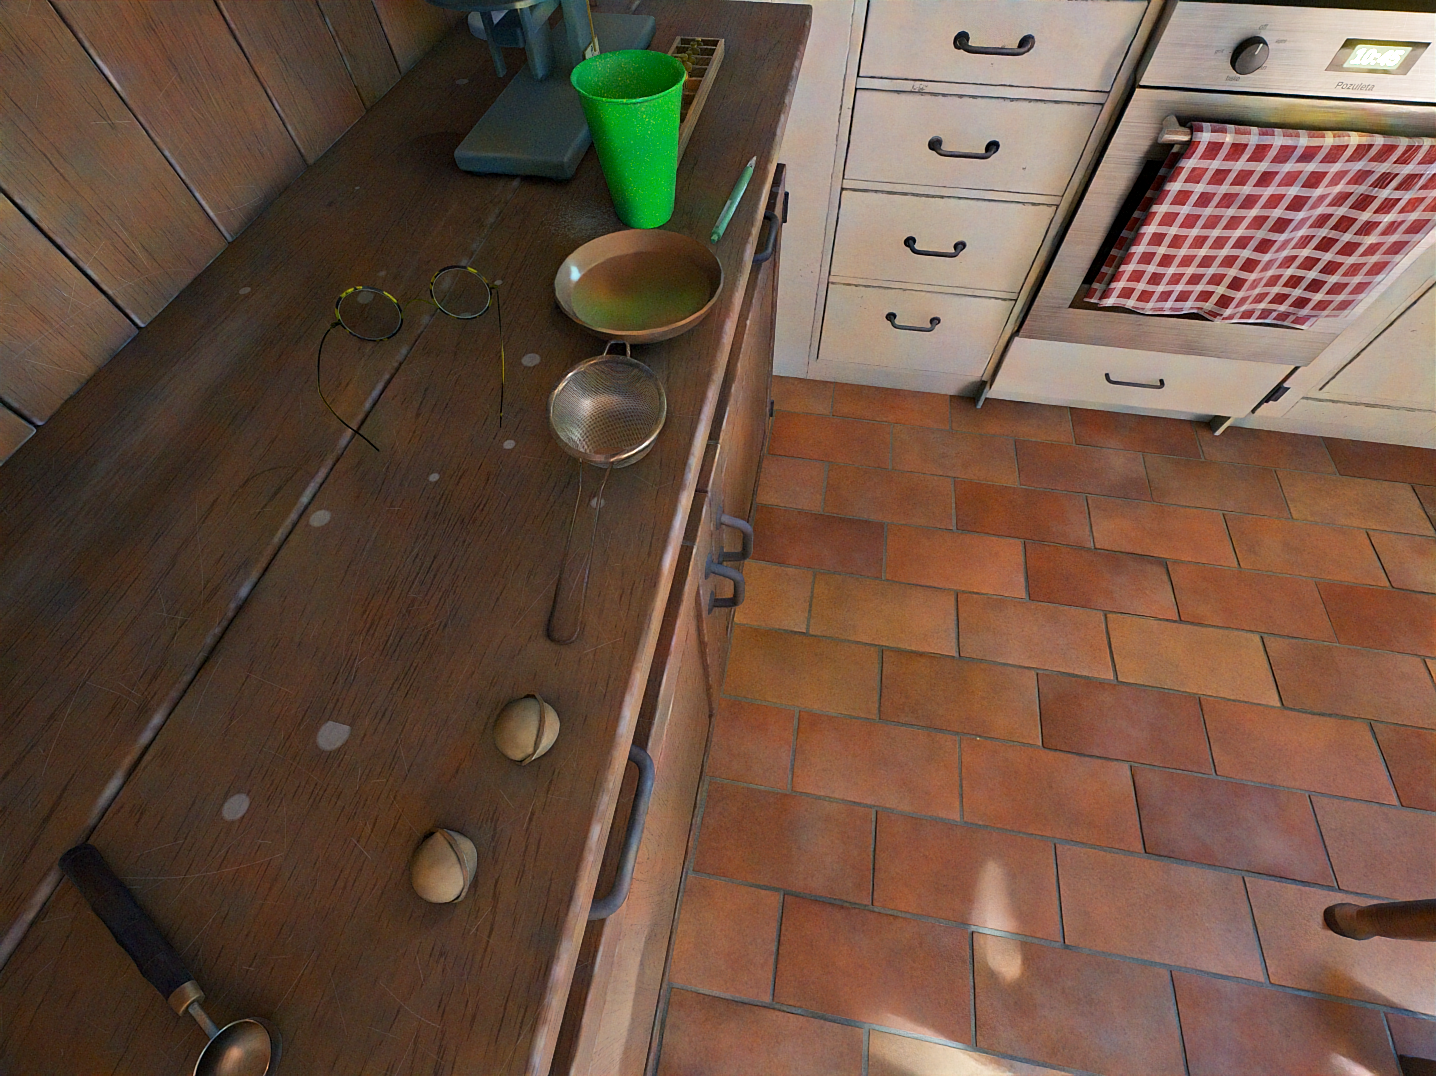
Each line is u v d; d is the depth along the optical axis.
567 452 0.357
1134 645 1.249
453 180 0.571
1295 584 1.319
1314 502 1.434
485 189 0.562
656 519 0.363
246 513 0.369
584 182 0.567
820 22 0.970
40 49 0.381
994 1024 0.926
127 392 0.426
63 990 0.244
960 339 1.428
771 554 1.374
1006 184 1.134
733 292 0.478
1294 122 0.954
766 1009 0.938
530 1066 0.231
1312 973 0.955
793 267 1.333
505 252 0.509
